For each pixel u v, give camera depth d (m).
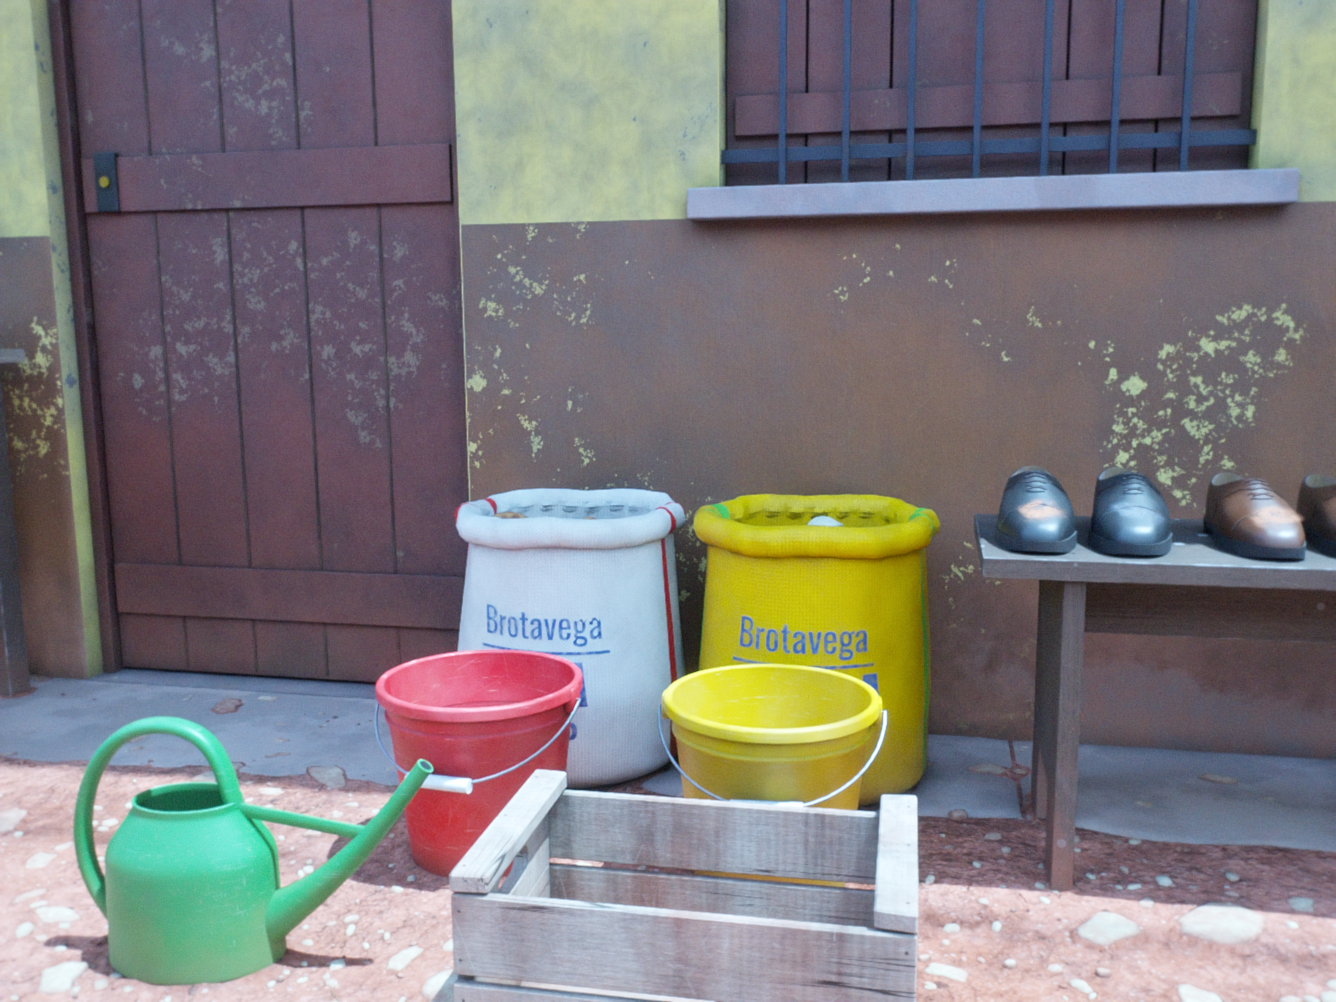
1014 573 1.510
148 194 2.418
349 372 2.393
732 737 1.463
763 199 2.051
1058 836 1.564
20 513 2.527
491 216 2.207
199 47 2.357
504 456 2.274
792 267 2.102
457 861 1.610
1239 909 1.519
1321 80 1.882
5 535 2.411
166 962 1.360
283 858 1.701
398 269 2.338
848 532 1.747
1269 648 2.027
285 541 2.482
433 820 1.605
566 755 1.685
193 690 2.475
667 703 1.562
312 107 2.325
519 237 2.202
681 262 2.144
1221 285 1.958
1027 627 2.111
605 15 2.106
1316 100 1.887
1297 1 1.872
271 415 2.445
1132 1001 1.326
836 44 2.096
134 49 2.388
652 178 2.133
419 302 2.339
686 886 1.416
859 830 1.363
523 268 2.210
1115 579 1.485
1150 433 2.016
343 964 1.410
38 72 2.373
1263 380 1.966
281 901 1.391
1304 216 1.917
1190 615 1.633
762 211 2.055
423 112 2.279
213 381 2.462
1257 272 1.943
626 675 1.890
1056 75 2.027
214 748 1.385
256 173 2.361
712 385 2.165
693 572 2.225
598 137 2.143
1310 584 1.437
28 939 1.480
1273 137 1.908
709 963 1.131
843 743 1.496
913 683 1.846
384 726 2.245
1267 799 1.870
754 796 1.487
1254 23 1.951
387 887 1.604
